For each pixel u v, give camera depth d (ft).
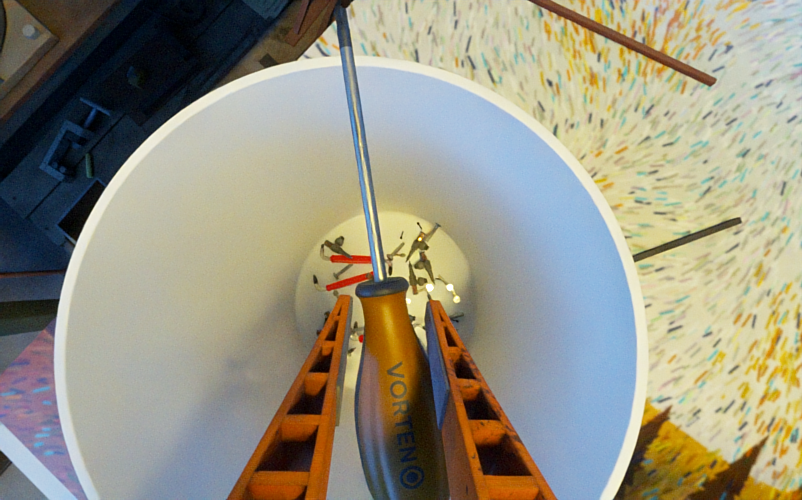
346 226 1.780
